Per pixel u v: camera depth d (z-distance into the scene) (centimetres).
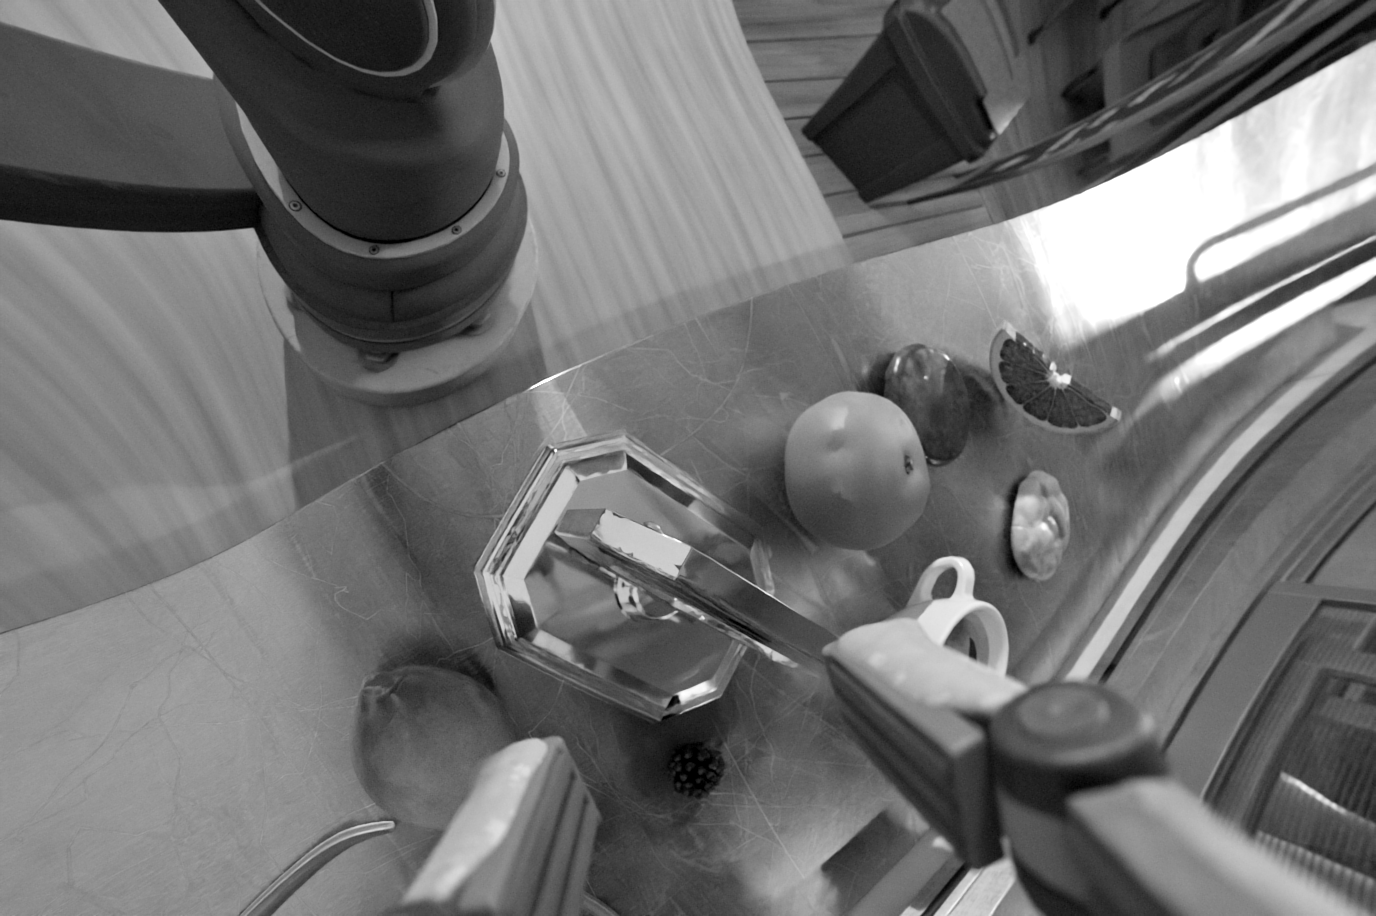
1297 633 35.5
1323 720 33.7
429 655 18.4
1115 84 204.5
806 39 150.5
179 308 26.7
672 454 22.6
